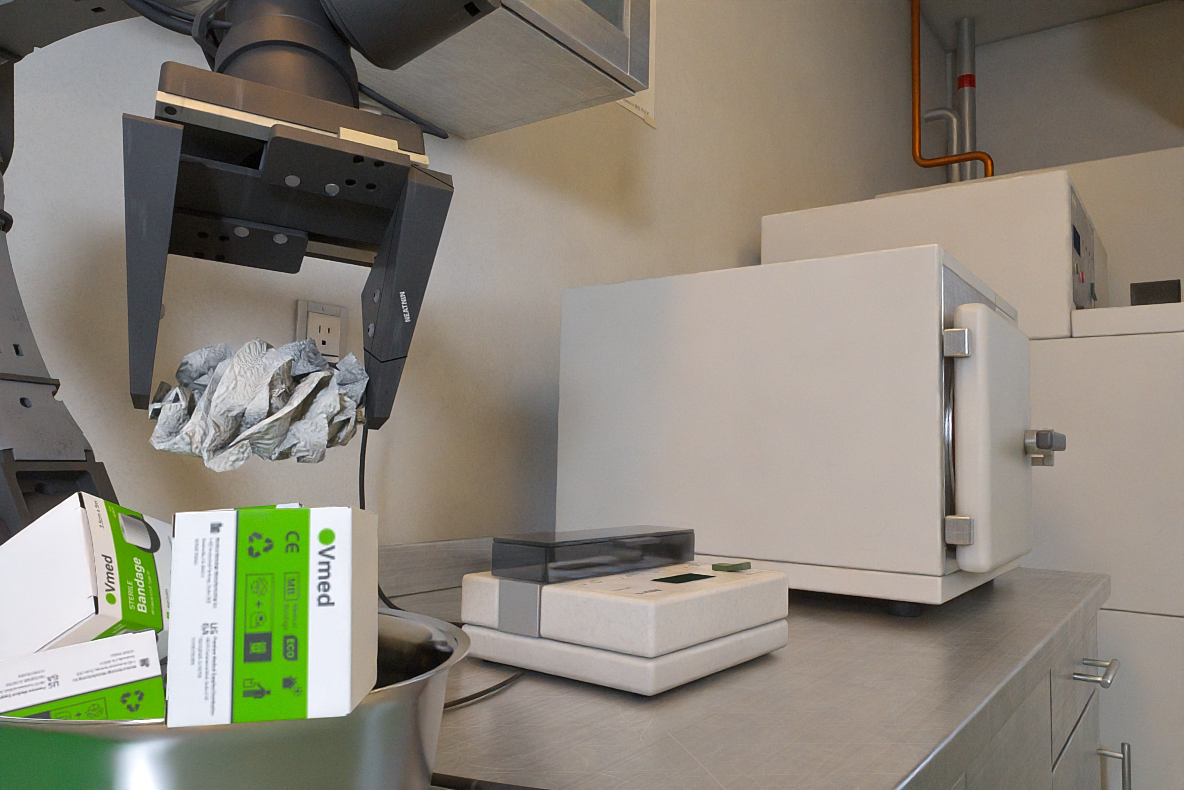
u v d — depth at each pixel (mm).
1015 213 1605
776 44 2134
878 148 2787
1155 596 1435
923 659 747
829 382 1002
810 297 1023
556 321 1381
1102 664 1216
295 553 208
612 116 1529
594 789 437
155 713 255
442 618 885
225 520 208
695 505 1091
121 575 287
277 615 205
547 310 1363
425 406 1145
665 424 1125
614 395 1175
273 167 328
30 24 461
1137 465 1464
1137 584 1451
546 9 884
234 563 206
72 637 272
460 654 284
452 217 1196
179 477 869
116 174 827
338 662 205
